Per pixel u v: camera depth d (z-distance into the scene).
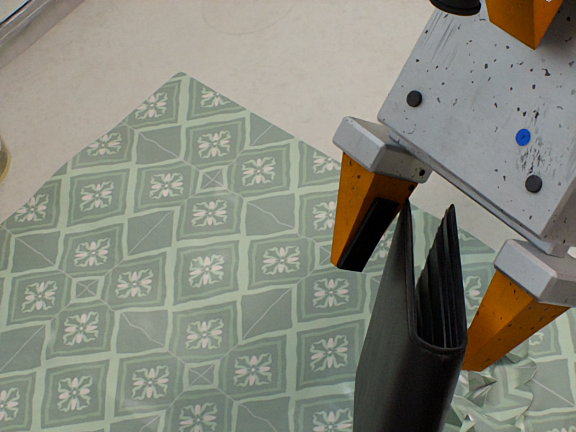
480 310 0.564
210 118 0.918
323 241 0.836
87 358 0.824
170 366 0.807
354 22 0.940
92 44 0.989
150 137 0.920
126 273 0.858
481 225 0.817
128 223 0.878
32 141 0.946
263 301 0.818
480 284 0.791
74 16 1.011
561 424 0.729
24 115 0.963
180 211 0.874
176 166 0.900
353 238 0.610
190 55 0.959
